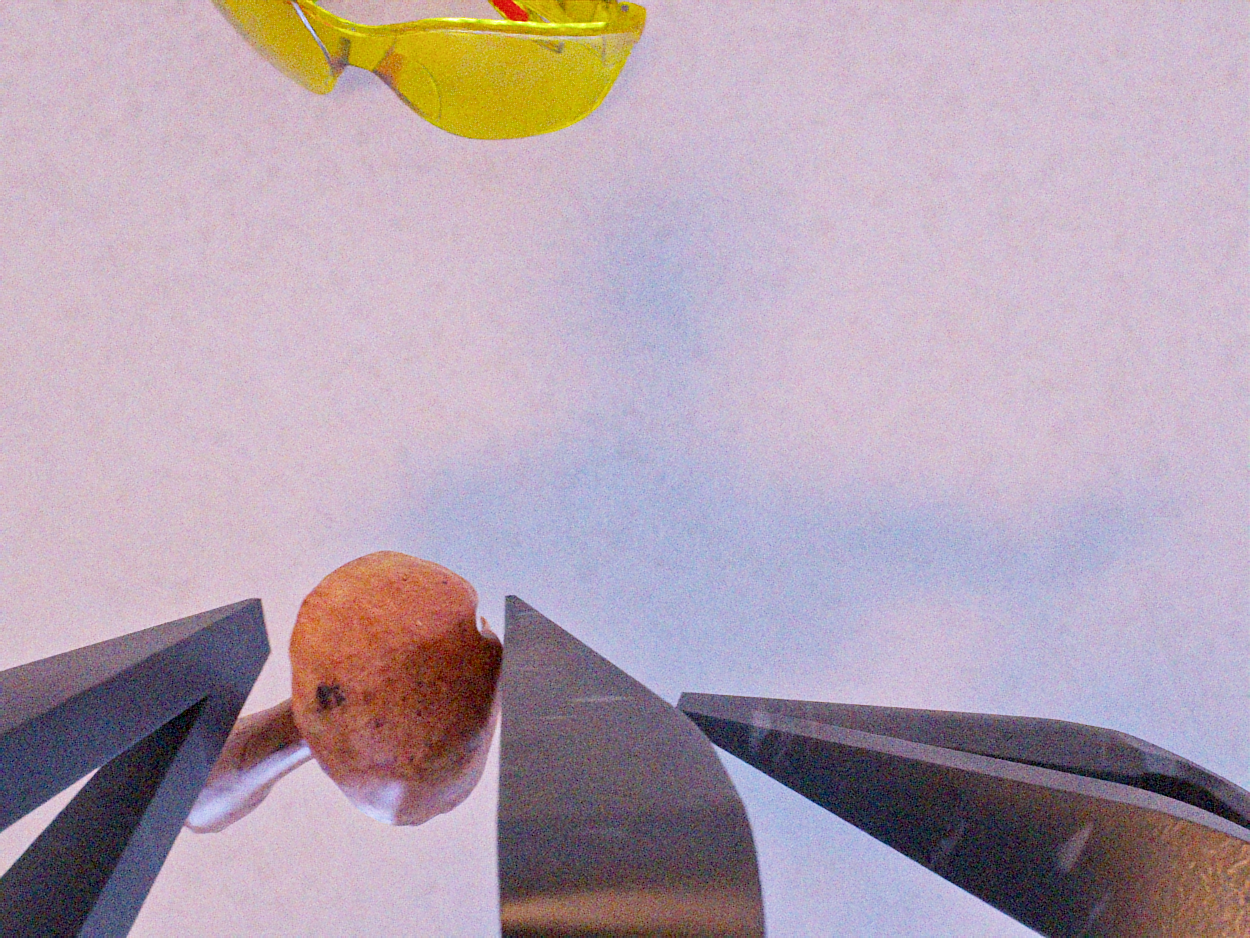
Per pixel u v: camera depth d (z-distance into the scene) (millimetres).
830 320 293
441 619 131
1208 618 293
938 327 292
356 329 300
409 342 300
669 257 295
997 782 105
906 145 290
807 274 293
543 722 91
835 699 299
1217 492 291
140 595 308
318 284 300
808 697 300
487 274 298
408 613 128
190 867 312
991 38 287
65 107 301
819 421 295
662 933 67
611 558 300
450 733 128
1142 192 287
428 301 299
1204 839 95
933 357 292
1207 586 292
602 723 90
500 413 300
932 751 113
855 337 293
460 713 130
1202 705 294
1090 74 286
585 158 294
